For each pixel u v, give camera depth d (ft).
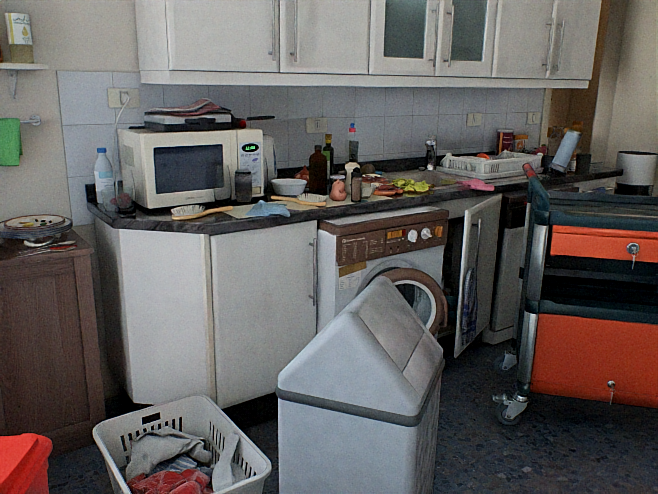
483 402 8.696
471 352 10.293
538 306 7.588
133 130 7.481
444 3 9.086
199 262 6.940
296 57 7.675
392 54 8.769
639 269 8.577
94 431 6.358
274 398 8.099
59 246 6.859
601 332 7.501
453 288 10.766
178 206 7.531
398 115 10.564
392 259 8.142
